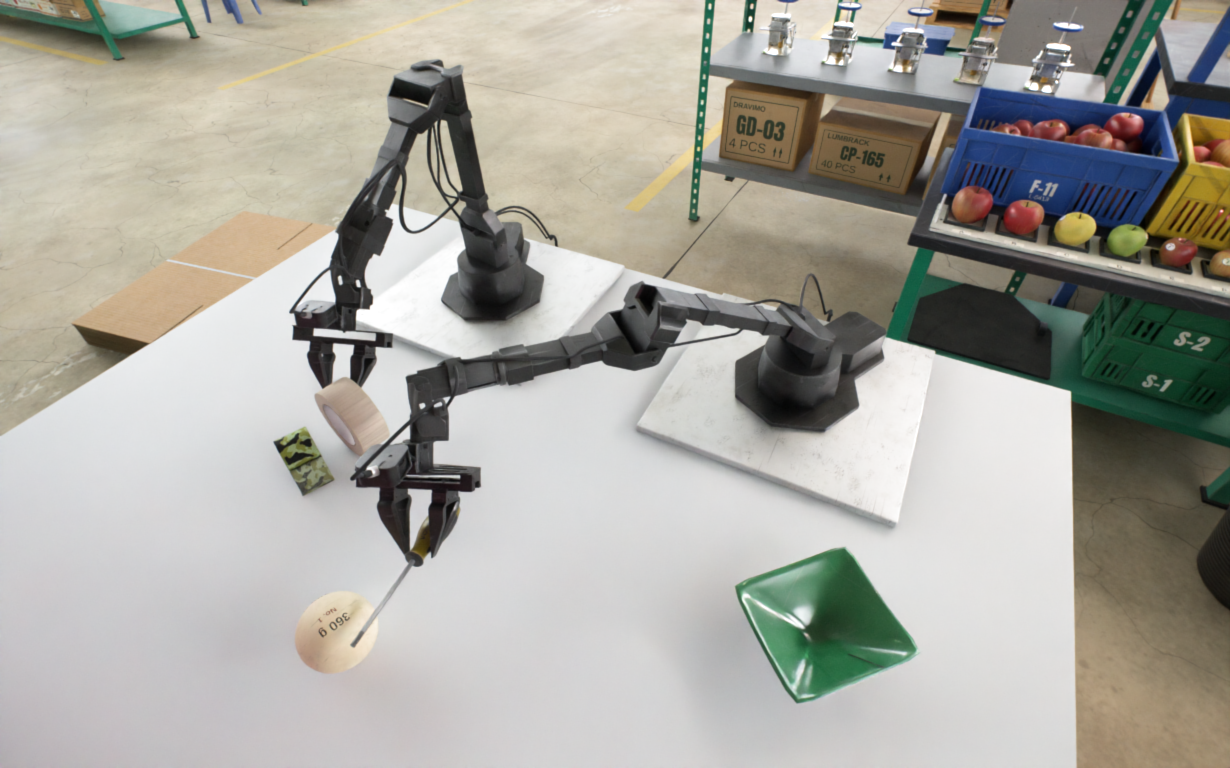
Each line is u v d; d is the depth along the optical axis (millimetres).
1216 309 1405
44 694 734
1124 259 1499
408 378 736
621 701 715
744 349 1137
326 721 706
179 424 1050
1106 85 3468
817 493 904
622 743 683
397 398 1084
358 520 902
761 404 1022
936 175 1878
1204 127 1673
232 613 802
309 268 1392
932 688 718
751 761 668
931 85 2216
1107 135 1615
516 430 1024
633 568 837
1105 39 3353
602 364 1138
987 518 883
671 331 794
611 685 728
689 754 674
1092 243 1563
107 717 714
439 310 1243
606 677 735
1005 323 2044
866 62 2415
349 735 695
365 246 966
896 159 2383
